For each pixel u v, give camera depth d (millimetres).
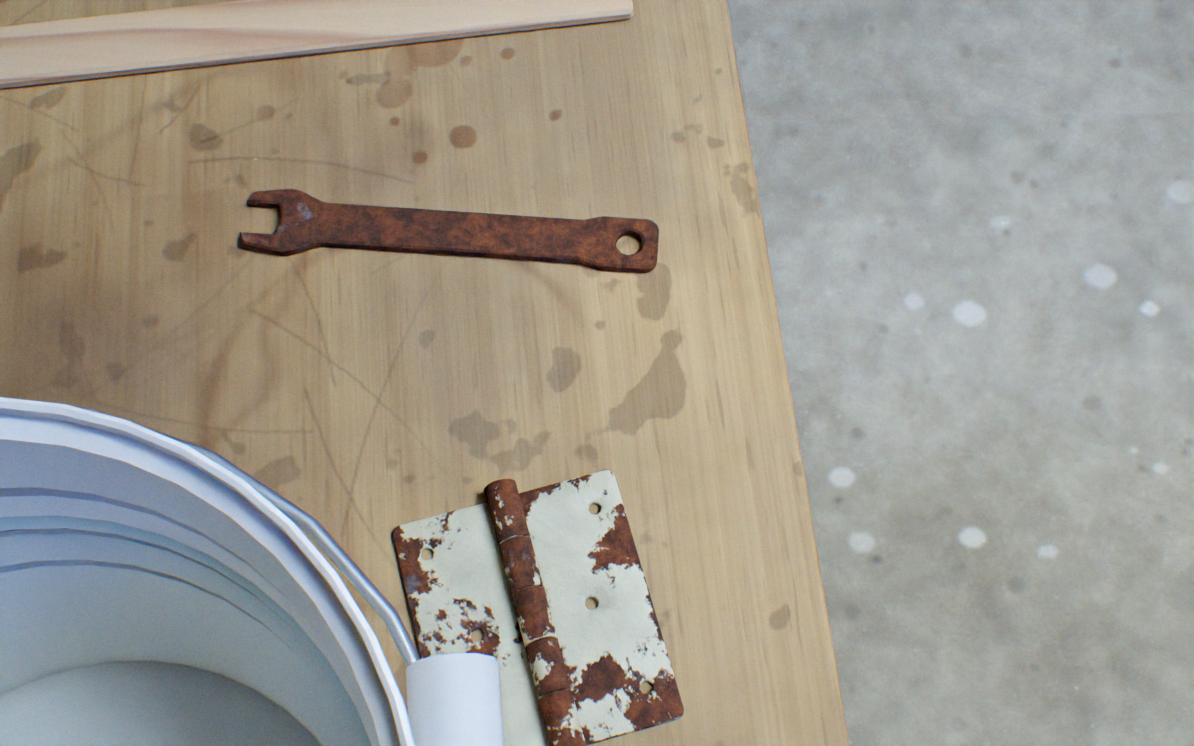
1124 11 1220
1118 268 1120
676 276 554
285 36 591
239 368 537
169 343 541
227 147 576
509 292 550
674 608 501
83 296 549
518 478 520
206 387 534
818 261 1122
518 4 598
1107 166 1158
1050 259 1123
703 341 542
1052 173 1155
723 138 579
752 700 488
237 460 522
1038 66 1197
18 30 592
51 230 561
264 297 549
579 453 524
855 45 1205
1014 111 1179
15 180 570
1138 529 1034
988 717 980
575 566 504
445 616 497
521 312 547
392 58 594
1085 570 1022
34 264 554
